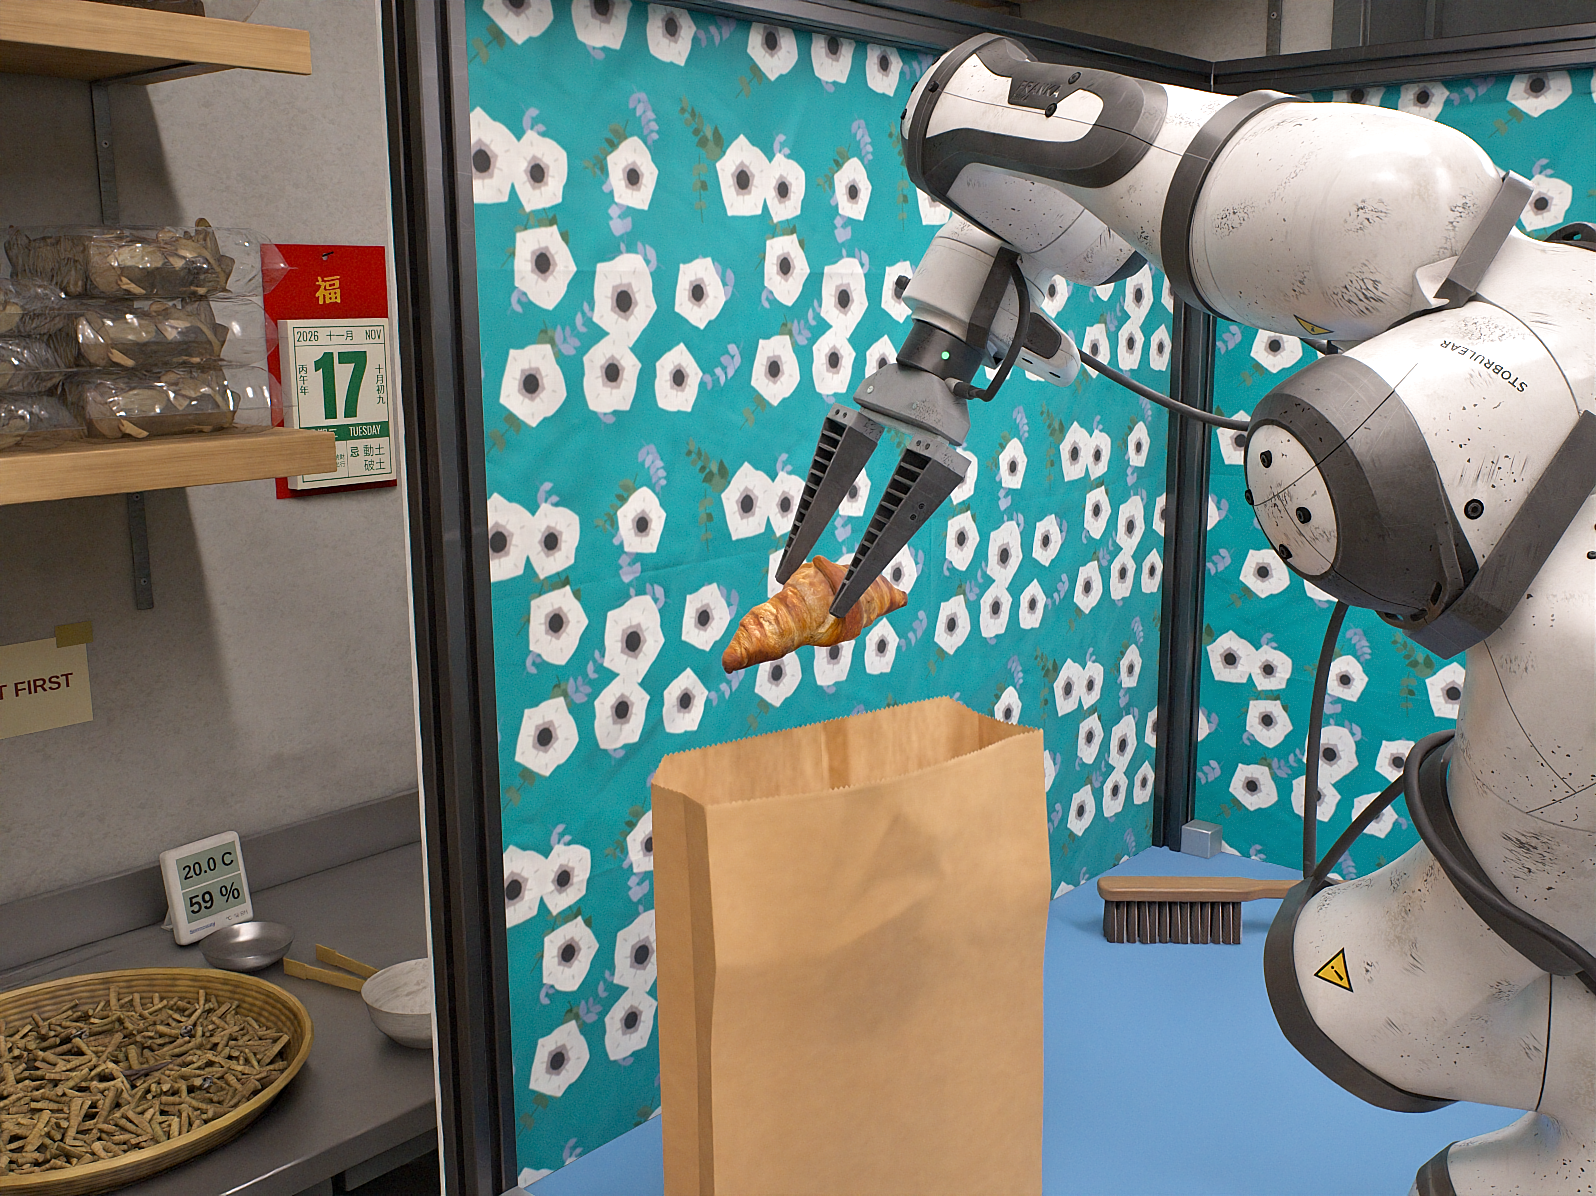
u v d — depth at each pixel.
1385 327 0.694
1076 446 1.779
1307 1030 0.819
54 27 1.323
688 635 1.337
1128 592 1.913
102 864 1.791
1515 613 0.642
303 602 1.944
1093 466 1.813
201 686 1.856
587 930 1.290
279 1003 1.555
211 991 1.600
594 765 1.273
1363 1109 1.384
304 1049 1.439
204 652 1.853
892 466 1.524
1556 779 0.652
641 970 1.344
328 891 1.925
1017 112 0.875
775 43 1.329
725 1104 1.055
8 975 1.658
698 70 1.265
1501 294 0.661
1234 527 1.943
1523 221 1.674
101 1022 1.545
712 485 1.337
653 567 1.296
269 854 1.932
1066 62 1.596
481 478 1.102
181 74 1.628
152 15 1.383
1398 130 0.674
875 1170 1.142
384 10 1.038
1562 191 1.645
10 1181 1.230
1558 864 0.679
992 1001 1.189
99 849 1.787
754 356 1.357
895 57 1.452
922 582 1.586
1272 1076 1.443
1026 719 1.770
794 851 1.043
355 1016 1.591
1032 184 0.954
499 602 1.178
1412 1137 1.338
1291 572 1.903
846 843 1.061
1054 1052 1.491
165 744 1.831
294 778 1.966
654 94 1.233
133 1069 1.444
